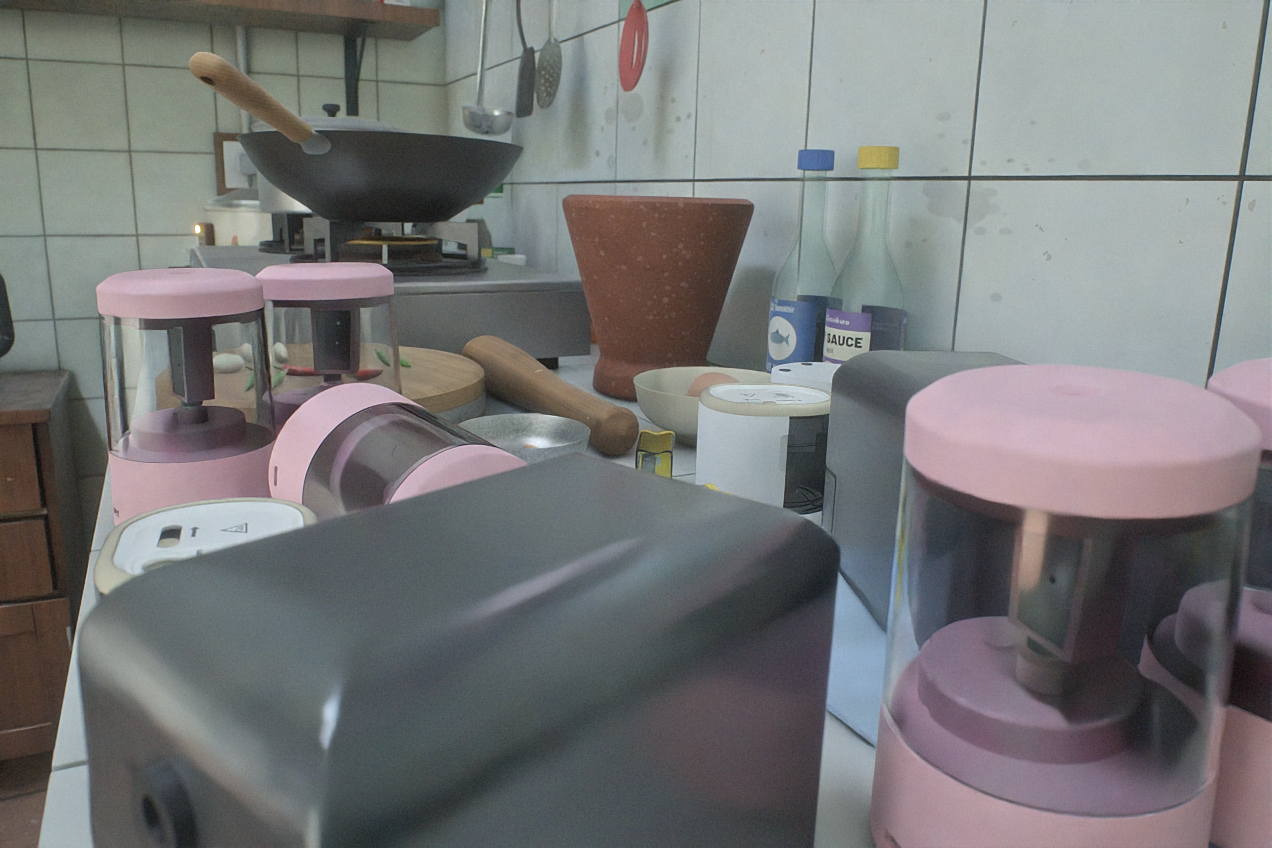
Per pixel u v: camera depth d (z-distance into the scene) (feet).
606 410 2.076
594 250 2.579
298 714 0.431
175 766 0.483
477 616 0.506
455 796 0.446
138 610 0.543
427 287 2.824
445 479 1.151
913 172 2.351
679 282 2.554
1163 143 1.746
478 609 0.512
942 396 0.711
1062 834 0.659
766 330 2.997
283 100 5.585
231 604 0.515
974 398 0.691
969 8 2.139
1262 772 0.769
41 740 4.705
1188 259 1.724
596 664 0.529
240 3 4.751
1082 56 1.885
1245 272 1.630
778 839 0.737
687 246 2.507
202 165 5.459
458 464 1.165
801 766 0.746
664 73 3.446
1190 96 1.689
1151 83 1.756
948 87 2.220
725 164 3.128
